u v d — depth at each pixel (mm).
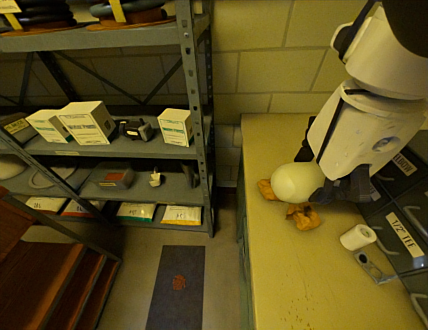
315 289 388
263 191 552
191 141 712
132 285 1157
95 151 714
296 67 799
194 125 560
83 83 968
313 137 248
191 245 1323
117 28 405
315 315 357
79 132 698
